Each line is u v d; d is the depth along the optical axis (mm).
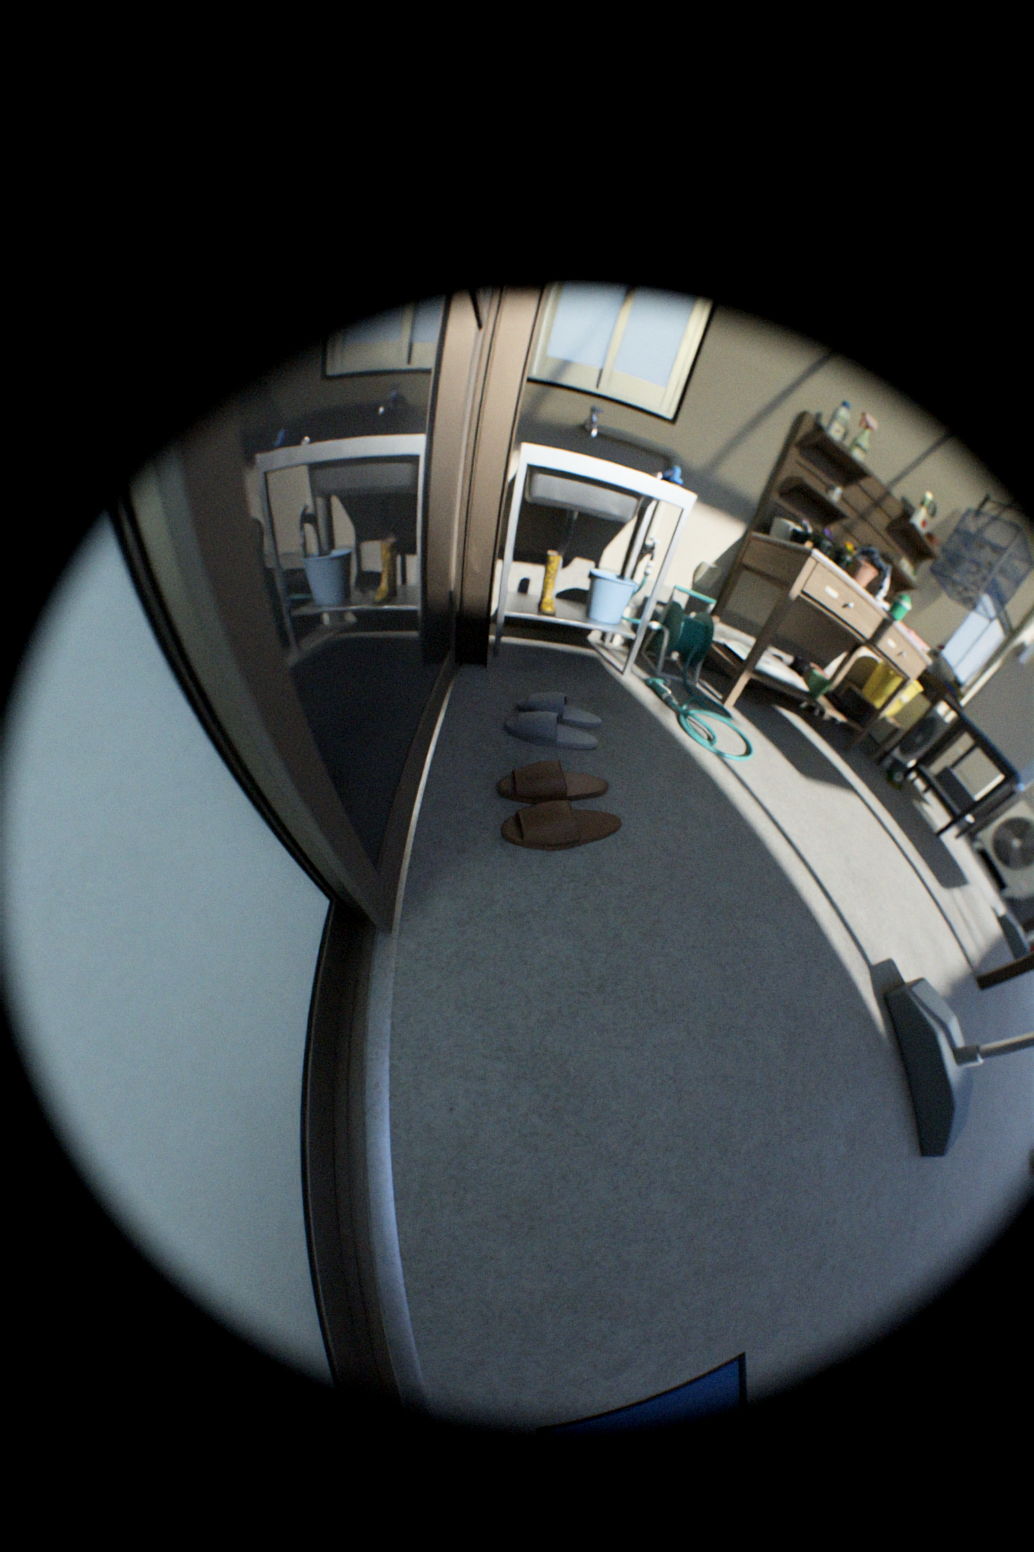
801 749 1341
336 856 286
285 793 205
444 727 800
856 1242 256
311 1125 253
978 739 1095
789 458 597
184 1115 104
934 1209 263
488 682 980
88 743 63
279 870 282
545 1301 216
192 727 142
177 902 141
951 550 672
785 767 1153
